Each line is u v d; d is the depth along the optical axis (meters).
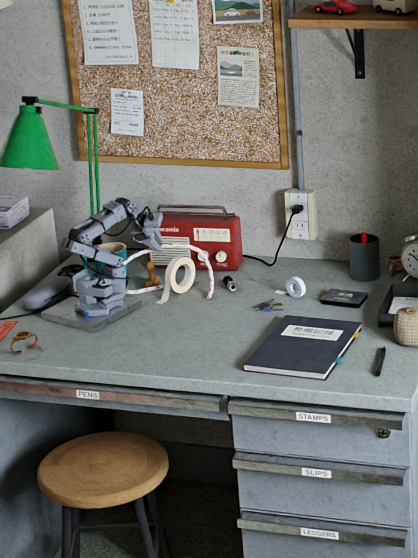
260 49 3.115
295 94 3.120
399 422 2.566
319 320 2.895
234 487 3.624
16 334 2.831
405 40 3.024
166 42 3.173
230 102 3.182
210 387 2.682
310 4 3.049
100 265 3.155
